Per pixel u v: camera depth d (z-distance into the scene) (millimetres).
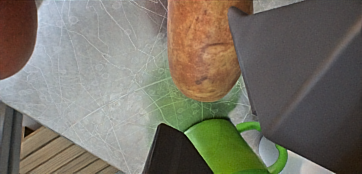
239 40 79
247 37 74
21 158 1348
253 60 62
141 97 252
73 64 215
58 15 191
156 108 265
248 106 298
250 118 311
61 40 202
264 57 58
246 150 265
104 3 194
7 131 514
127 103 252
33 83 216
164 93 257
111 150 282
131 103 253
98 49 213
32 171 1417
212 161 254
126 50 220
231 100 286
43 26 193
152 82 245
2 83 209
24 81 213
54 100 230
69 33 200
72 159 1458
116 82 235
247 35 74
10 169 482
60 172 1475
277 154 314
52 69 213
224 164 249
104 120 256
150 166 115
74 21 196
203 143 271
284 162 254
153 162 117
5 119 524
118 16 202
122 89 241
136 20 208
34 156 1362
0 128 511
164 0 205
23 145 1305
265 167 260
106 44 213
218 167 248
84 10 194
